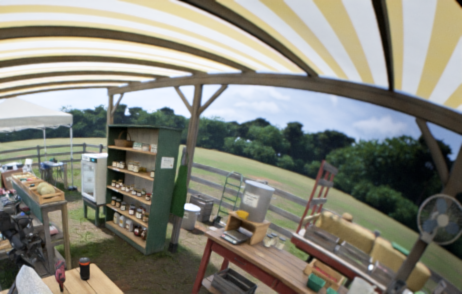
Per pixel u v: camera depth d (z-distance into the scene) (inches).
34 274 43.49
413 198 857.07
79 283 54.99
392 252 71.74
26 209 96.03
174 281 115.60
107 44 46.65
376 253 79.97
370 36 13.89
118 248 140.63
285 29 24.60
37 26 30.32
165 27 34.65
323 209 120.30
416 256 36.23
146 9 26.41
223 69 70.68
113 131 124.88
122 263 125.58
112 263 126.47
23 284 43.99
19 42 36.45
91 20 31.43
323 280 55.69
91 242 145.76
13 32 29.13
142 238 139.46
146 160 125.04
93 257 130.83
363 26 12.54
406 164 748.65
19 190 115.90
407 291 66.02
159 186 110.62
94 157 135.62
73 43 43.34
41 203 86.40
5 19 24.69
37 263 113.91
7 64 48.17
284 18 20.41
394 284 43.47
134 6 25.34
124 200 158.41
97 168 139.96
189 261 132.58
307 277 62.18
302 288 56.83
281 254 73.66
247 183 70.04
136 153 129.95
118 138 129.41
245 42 36.93
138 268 123.59
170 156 102.81
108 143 128.33
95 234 155.63
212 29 32.82
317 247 90.94
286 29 24.42
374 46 15.87
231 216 80.46
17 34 29.78
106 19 31.14
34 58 50.68
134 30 38.40
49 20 29.17
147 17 29.71
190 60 62.30
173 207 123.12
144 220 128.98
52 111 197.07
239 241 75.75
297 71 49.66
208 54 51.30
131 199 151.05
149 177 112.15
